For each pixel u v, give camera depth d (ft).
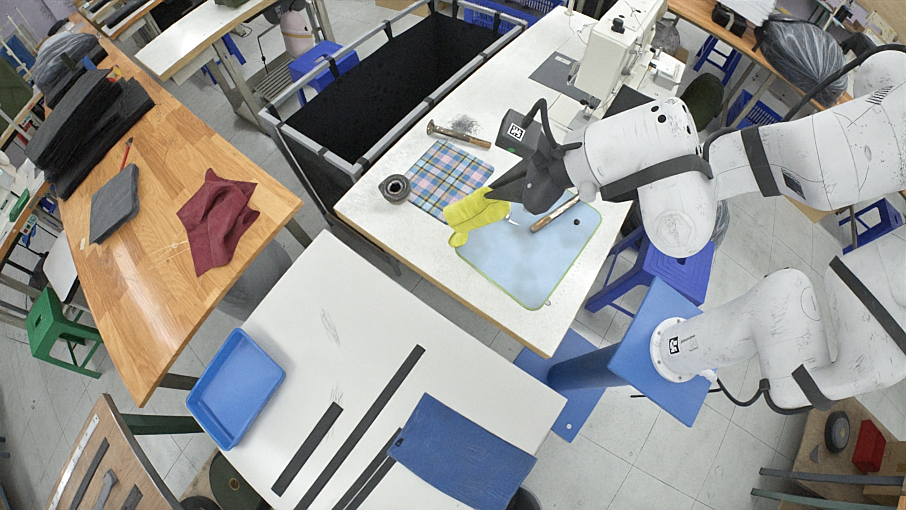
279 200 2.389
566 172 1.171
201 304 2.037
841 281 0.716
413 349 1.947
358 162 2.600
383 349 1.946
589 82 2.270
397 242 2.238
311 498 1.556
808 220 5.233
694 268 3.232
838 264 0.748
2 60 2.828
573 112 2.759
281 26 4.997
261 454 1.649
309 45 5.449
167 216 2.352
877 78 0.421
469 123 2.685
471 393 1.841
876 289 0.578
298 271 2.150
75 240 2.265
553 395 1.828
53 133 2.097
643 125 0.879
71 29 5.858
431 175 2.449
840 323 0.707
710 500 3.278
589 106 2.797
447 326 2.007
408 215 2.323
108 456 1.393
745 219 5.204
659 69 2.941
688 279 3.178
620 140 0.943
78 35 3.782
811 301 0.860
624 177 0.982
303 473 1.619
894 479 1.188
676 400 1.669
